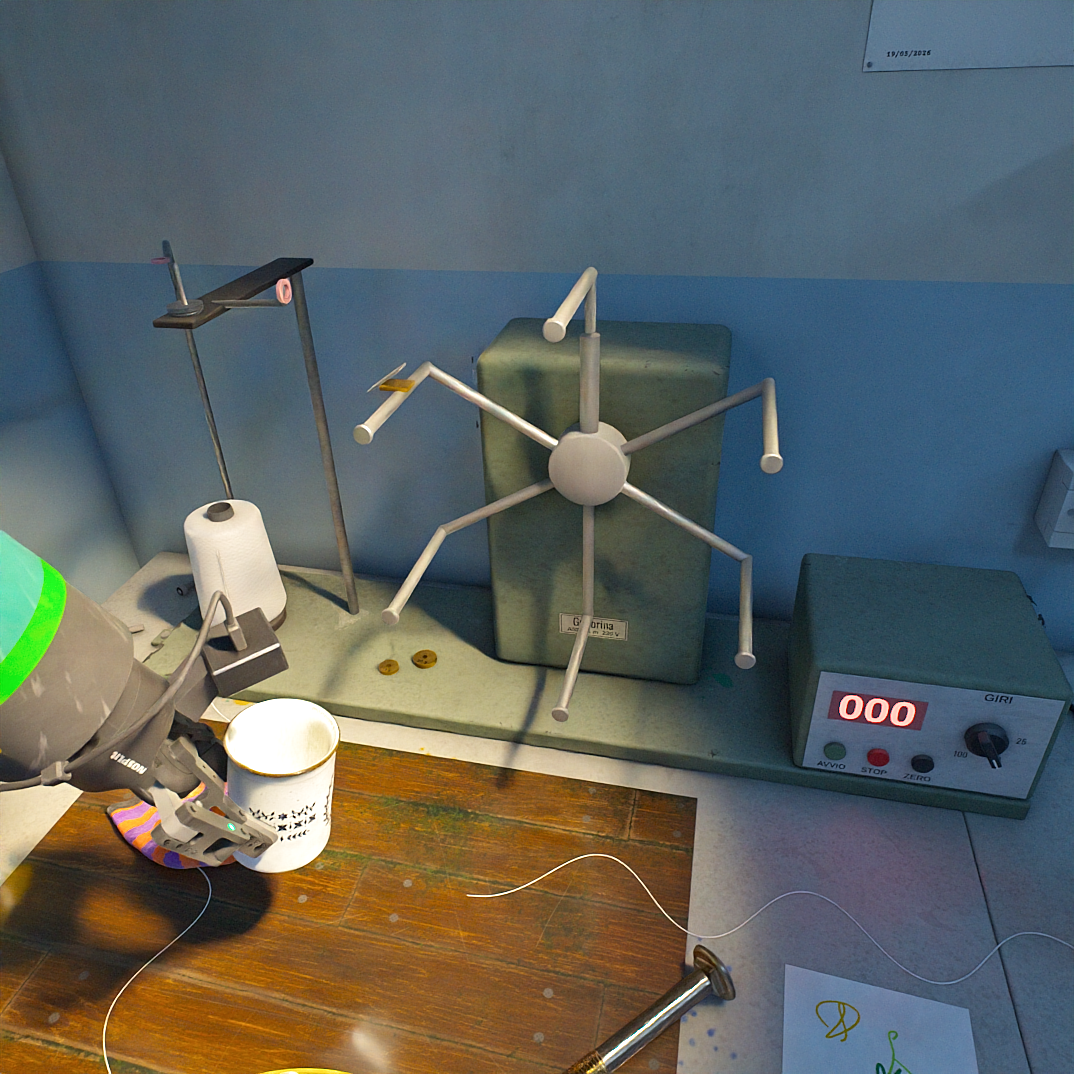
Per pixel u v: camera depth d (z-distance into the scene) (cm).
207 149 86.2
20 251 95.6
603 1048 55.6
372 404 97.2
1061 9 64.2
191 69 82.4
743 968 62.3
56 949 65.5
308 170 84.8
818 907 66.3
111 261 95.7
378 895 68.6
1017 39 65.8
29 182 93.1
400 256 87.1
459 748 82.6
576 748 81.0
